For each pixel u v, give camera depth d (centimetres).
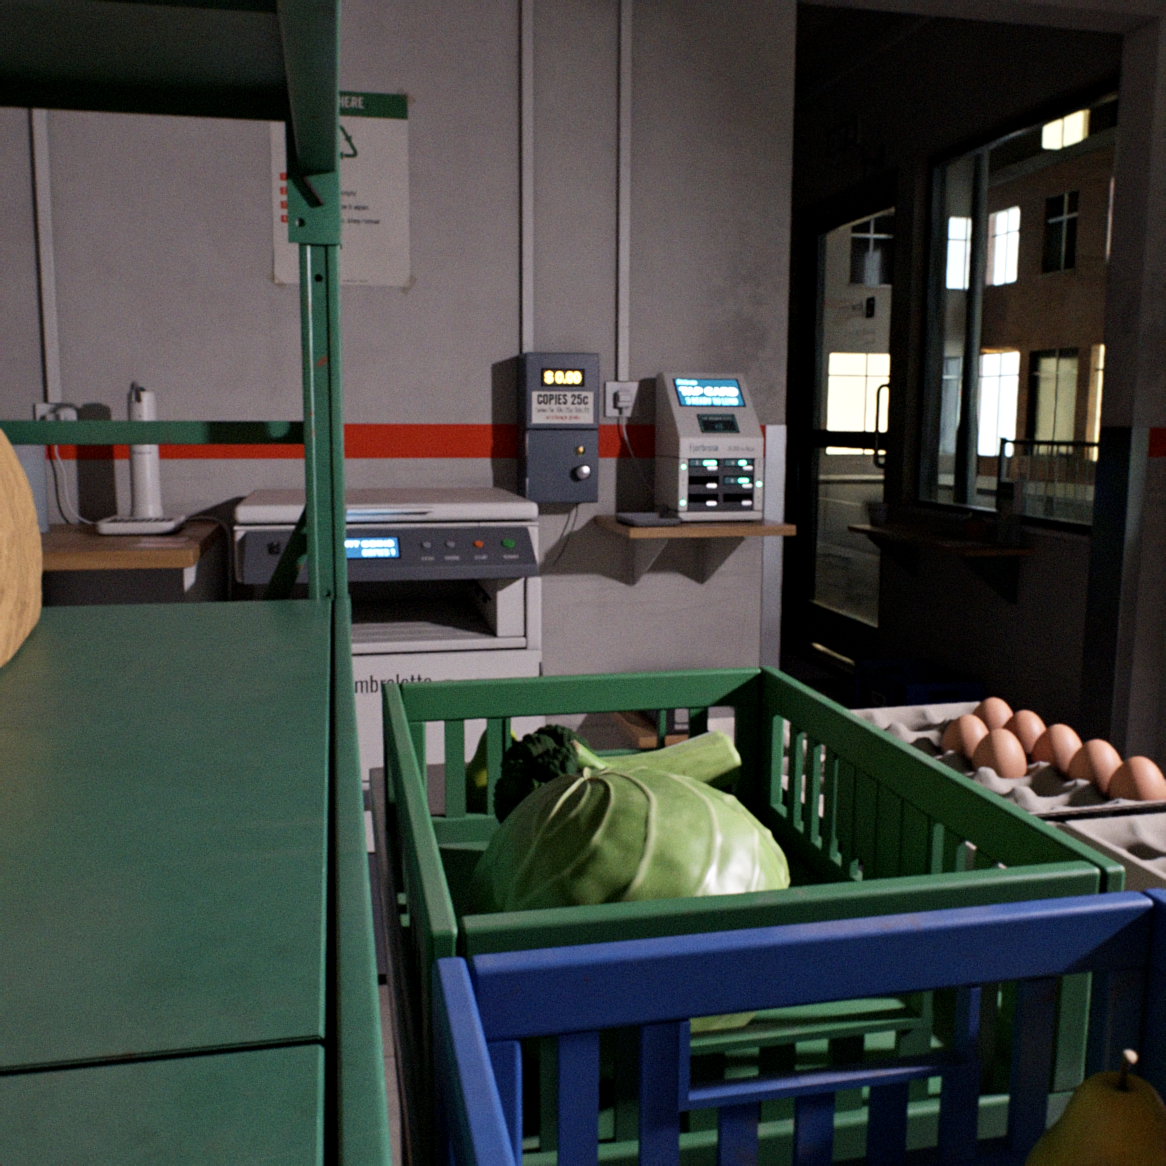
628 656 283.3
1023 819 52.7
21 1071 26.3
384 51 251.4
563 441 259.0
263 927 33.7
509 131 259.6
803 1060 53.7
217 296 251.1
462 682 79.8
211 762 49.8
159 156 244.6
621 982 39.3
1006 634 392.1
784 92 271.9
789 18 269.7
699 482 264.4
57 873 37.5
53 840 40.5
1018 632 385.1
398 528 212.0
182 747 52.0
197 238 248.6
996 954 42.5
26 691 62.4
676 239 271.3
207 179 247.3
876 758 66.7
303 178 89.7
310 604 92.1
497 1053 38.7
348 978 30.6
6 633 67.7
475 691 79.9
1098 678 321.2
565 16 258.7
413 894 47.9
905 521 460.0
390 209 256.2
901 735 104.5
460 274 261.7
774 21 269.0
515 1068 39.0
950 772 59.7
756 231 275.2
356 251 256.0
